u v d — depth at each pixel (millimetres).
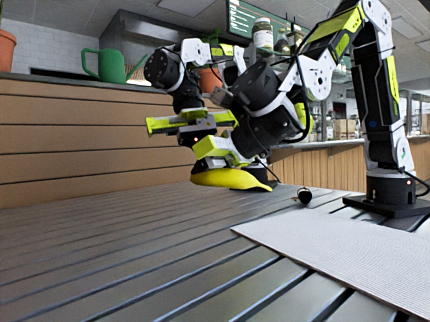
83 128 966
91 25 3830
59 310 260
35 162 875
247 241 420
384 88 501
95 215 619
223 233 461
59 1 3173
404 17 4033
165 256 376
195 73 524
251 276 311
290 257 352
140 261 363
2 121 819
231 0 3017
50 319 247
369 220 497
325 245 382
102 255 395
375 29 477
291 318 235
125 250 403
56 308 271
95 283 309
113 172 1040
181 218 564
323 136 2210
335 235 419
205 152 345
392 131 518
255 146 379
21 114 849
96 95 993
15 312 259
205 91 1371
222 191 853
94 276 326
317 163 2016
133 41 3500
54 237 479
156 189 944
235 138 395
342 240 397
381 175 553
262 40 1815
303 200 637
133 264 355
